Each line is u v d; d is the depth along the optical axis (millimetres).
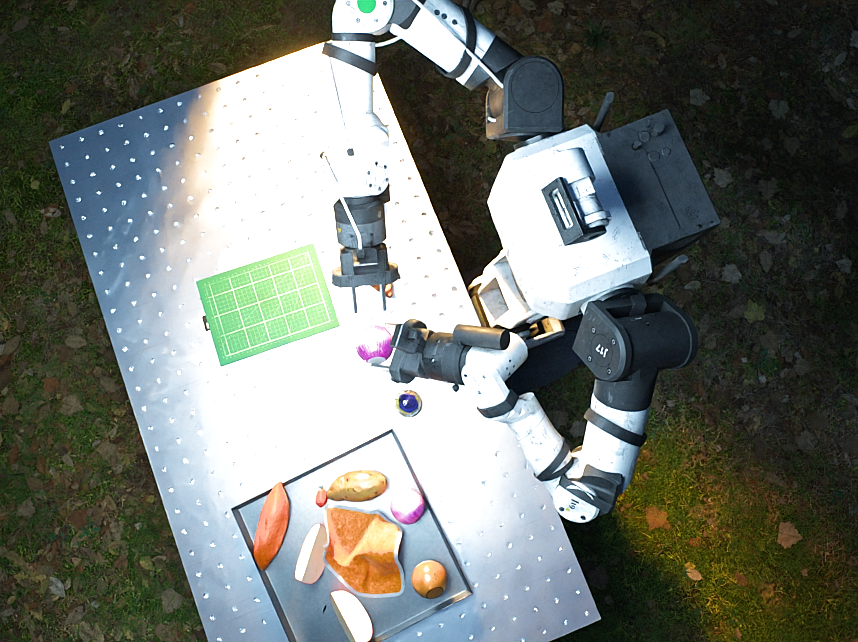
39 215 2414
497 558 1483
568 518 1081
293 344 1556
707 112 2501
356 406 1535
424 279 1584
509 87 991
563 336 2188
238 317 1562
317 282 1578
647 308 1014
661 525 2255
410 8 962
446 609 1465
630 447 1021
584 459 1067
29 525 2238
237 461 1512
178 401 1533
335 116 1058
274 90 1658
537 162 996
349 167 1068
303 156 1631
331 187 1114
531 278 1009
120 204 1607
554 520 1498
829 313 2379
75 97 2485
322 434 1524
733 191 2451
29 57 2511
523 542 1489
